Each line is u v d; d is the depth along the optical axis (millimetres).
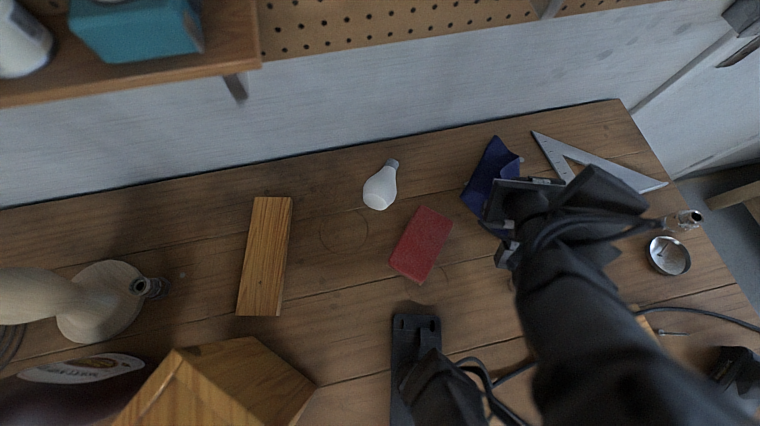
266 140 515
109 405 337
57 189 516
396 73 435
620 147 577
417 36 356
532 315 191
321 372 434
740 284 1371
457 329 456
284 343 447
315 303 468
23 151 420
